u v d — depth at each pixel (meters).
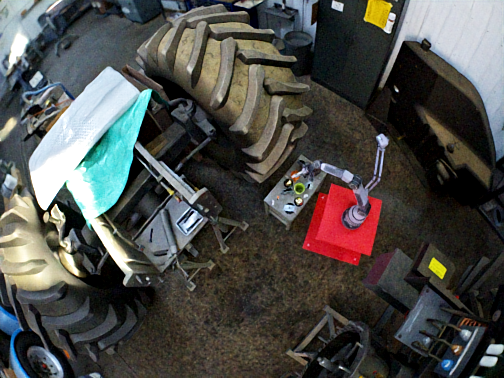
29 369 0.986
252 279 2.304
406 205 2.397
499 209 1.962
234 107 1.422
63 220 1.271
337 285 2.182
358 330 1.142
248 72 1.390
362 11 1.752
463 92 1.490
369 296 2.085
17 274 0.857
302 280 2.247
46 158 1.293
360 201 1.543
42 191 1.205
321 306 2.119
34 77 2.885
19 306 0.807
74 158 1.289
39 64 5.507
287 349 1.977
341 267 2.248
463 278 1.543
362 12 1.763
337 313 2.018
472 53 1.351
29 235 1.070
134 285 1.196
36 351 1.498
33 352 1.433
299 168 2.170
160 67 1.498
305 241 2.384
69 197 2.917
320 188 2.597
